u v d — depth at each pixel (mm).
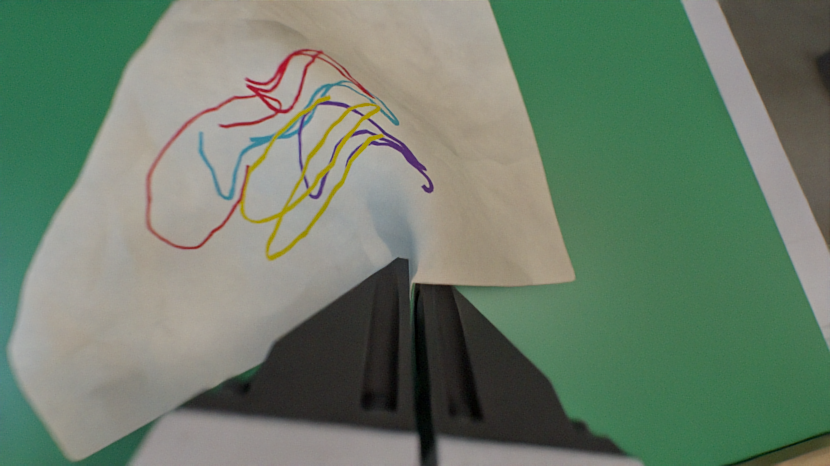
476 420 68
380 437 55
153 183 135
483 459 56
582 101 195
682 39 211
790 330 177
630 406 161
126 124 132
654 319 171
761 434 164
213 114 135
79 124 165
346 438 54
